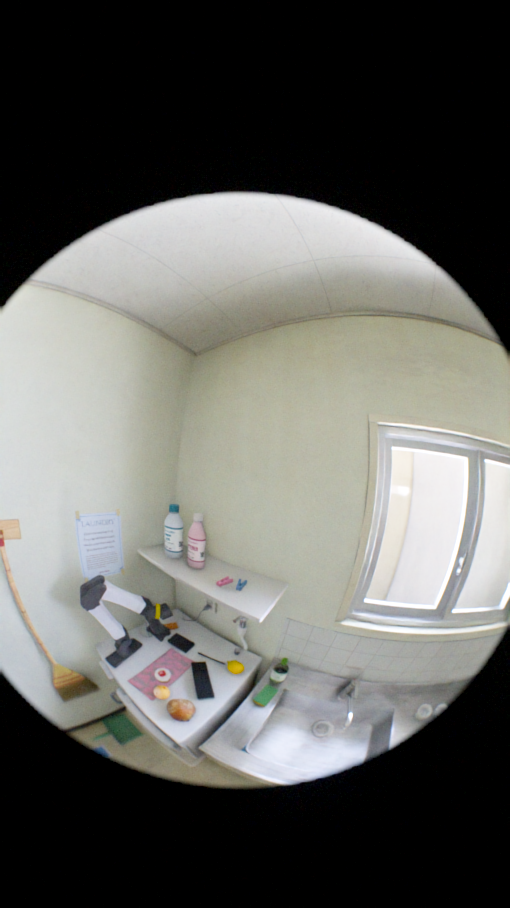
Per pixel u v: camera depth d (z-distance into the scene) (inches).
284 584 23.33
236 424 28.94
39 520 14.99
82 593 15.75
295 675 21.02
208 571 25.76
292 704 16.73
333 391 20.45
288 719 13.98
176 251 8.27
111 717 12.84
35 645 9.02
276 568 25.06
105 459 23.77
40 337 8.63
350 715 7.83
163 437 32.89
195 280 14.39
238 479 28.69
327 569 21.08
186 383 35.14
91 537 22.31
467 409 9.45
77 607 18.53
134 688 12.92
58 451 16.98
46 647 10.72
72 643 15.51
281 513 24.85
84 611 19.48
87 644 18.03
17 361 7.25
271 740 9.52
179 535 28.36
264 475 26.28
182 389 34.59
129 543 28.55
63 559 17.92
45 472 15.61
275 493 25.35
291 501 24.09
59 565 17.19
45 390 12.99
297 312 20.29
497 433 6.33
